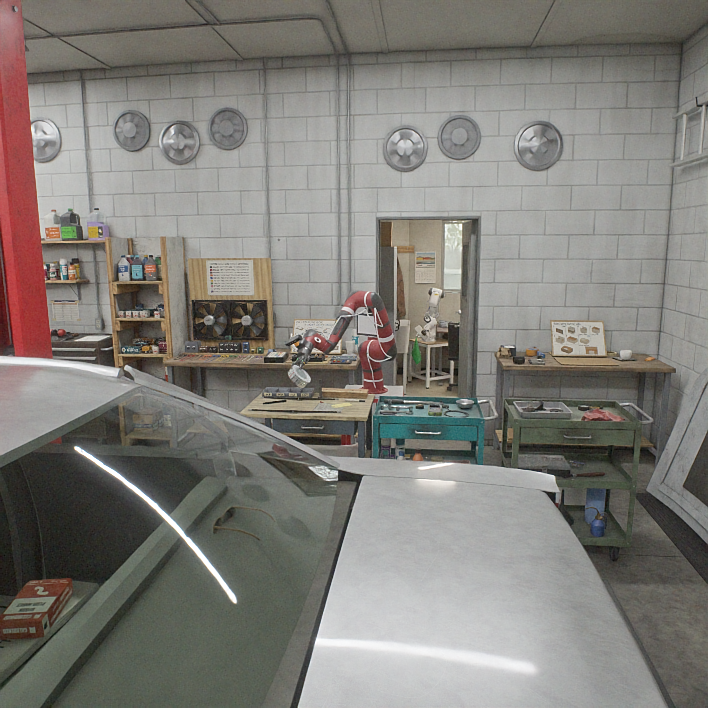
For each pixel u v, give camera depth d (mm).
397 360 8182
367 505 1683
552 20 4033
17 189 2821
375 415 3230
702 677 2359
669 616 2768
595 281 4849
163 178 5139
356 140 4879
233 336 5140
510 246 4882
